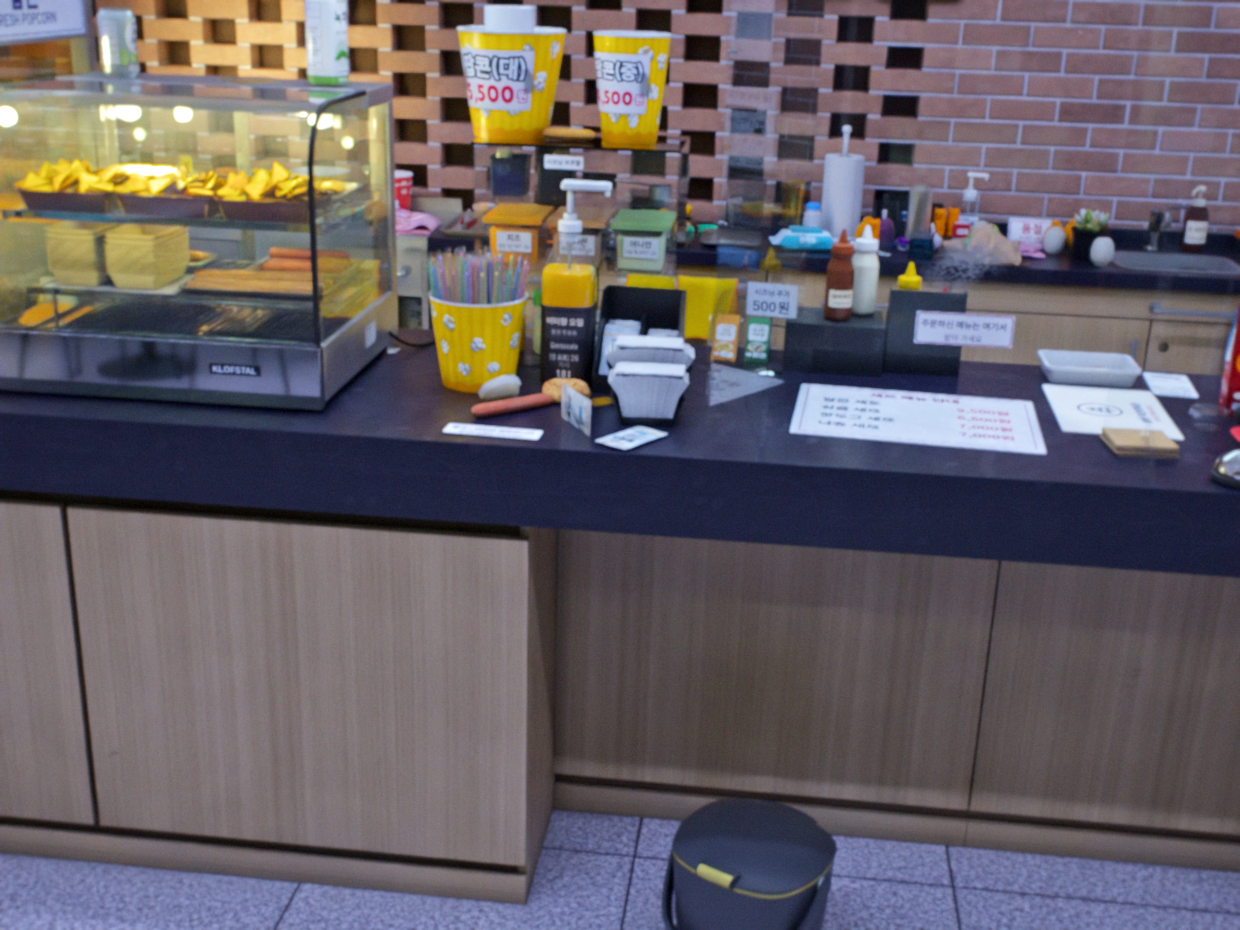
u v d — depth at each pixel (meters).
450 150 4.472
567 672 2.819
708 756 2.842
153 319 2.562
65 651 2.565
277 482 2.384
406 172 4.349
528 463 2.319
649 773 2.871
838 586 2.691
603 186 2.536
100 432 2.393
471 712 2.506
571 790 2.910
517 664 2.464
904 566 2.662
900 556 2.657
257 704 2.553
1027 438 2.423
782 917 2.313
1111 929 2.615
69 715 2.608
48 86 2.486
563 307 2.574
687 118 4.264
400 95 4.434
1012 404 2.612
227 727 2.576
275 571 2.461
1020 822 2.830
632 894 2.672
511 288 2.652
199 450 2.382
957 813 2.840
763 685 2.777
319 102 2.370
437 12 4.251
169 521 2.454
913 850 2.832
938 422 2.495
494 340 2.549
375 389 2.590
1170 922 2.639
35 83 2.532
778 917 2.310
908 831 2.848
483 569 2.413
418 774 2.560
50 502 2.487
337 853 2.668
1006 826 2.818
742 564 2.700
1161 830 2.798
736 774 2.848
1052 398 2.659
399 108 4.356
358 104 2.588
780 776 2.837
